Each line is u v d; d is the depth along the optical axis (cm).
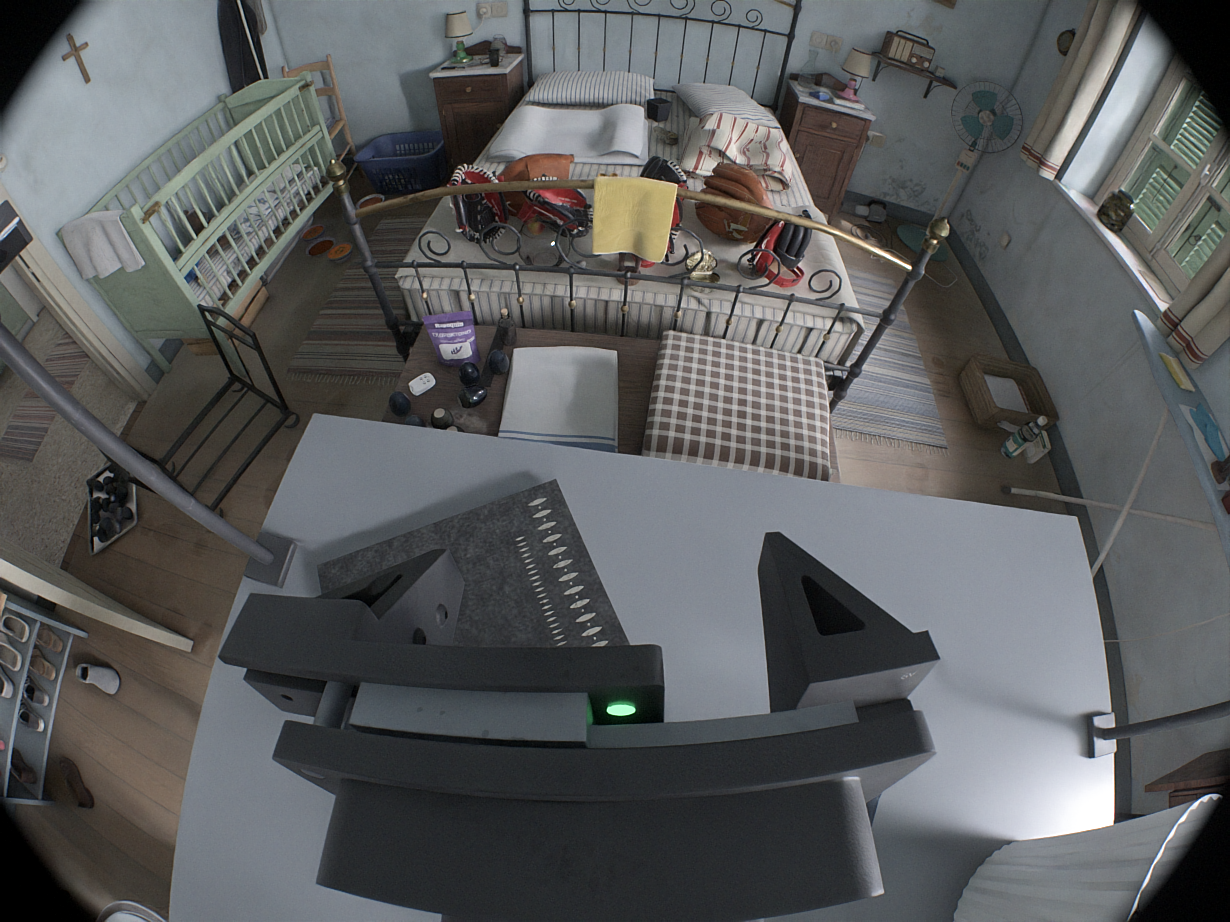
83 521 138.6
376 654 7.4
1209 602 79.8
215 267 159.4
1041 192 168.4
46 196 91.3
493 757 6.0
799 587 10.8
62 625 103.4
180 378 179.4
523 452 59.9
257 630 7.7
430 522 54.6
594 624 48.1
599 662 7.2
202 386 177.0
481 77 195.8
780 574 11.2
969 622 49.5
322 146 197.6
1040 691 44.1
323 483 56.4
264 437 155.1
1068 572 52.6
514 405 105.3
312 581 49.9
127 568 131.5
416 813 5.6
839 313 112.5
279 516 53.7
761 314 124.1
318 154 194.1
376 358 184.9
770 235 116.6
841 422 176.6
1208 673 72.9
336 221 241.6
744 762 5.7
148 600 126.8
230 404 172.2
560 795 5.5
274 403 160.6
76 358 187.7
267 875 32.1
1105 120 117.4
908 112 205.6
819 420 93.7
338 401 174.0
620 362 114.0
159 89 126.0
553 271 112.5
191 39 129.0
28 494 141.1
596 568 52.7
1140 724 33.2
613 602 50.8
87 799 82.0
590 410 105.6
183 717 108.8
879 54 178.6
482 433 102.5
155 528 141.2
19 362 16.9
